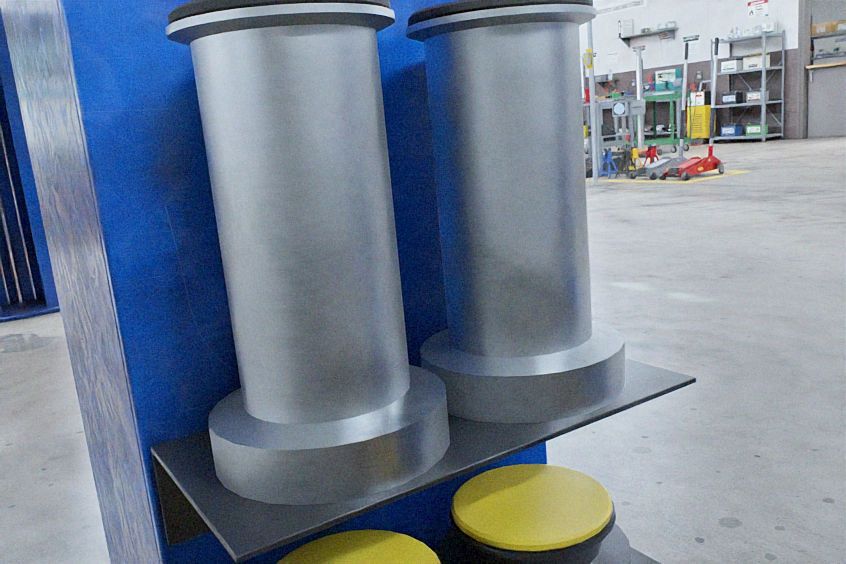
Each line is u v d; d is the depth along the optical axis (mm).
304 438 391
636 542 1343
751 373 2098
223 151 383
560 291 475
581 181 479
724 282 3140
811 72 11101
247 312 400
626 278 3372
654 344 2425
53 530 1578
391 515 595
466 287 485
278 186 375
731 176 7122
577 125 470
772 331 2446
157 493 491
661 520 1406
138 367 473
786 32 11244
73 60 432
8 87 3579
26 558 1478
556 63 449
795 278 3098
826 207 4818
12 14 615
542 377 460
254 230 384
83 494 1732
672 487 1522
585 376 468
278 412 405
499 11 425
